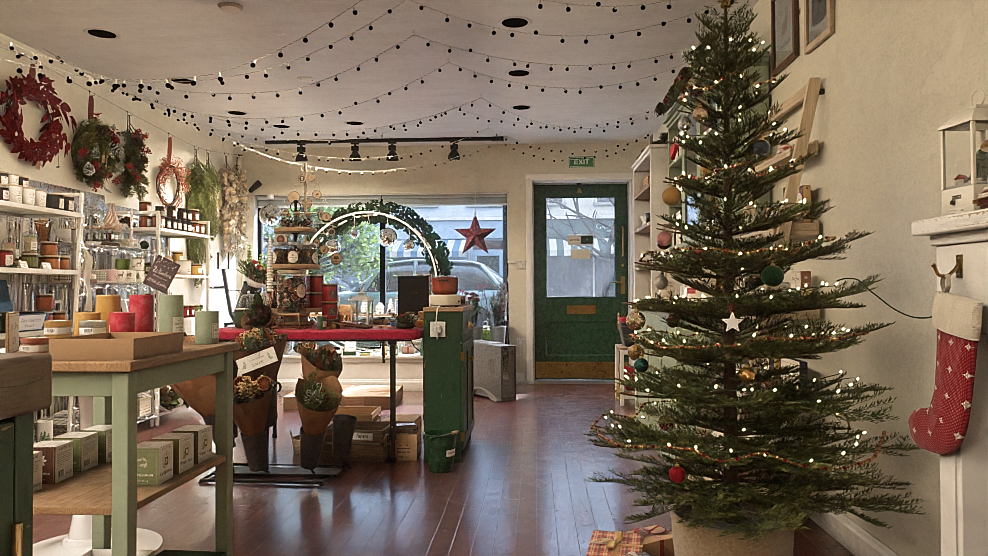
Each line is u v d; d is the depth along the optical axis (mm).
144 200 5371
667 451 2034
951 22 1956
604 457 4021
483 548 2622
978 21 1837
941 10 2004
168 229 5119
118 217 5167
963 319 1472
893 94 2274
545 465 3846
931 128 2058
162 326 2128
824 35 2756
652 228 4871
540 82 5066
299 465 3830
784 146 2963
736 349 2063
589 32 4079
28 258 3685
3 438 469
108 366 1623
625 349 5771
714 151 2222
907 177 2192
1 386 458
